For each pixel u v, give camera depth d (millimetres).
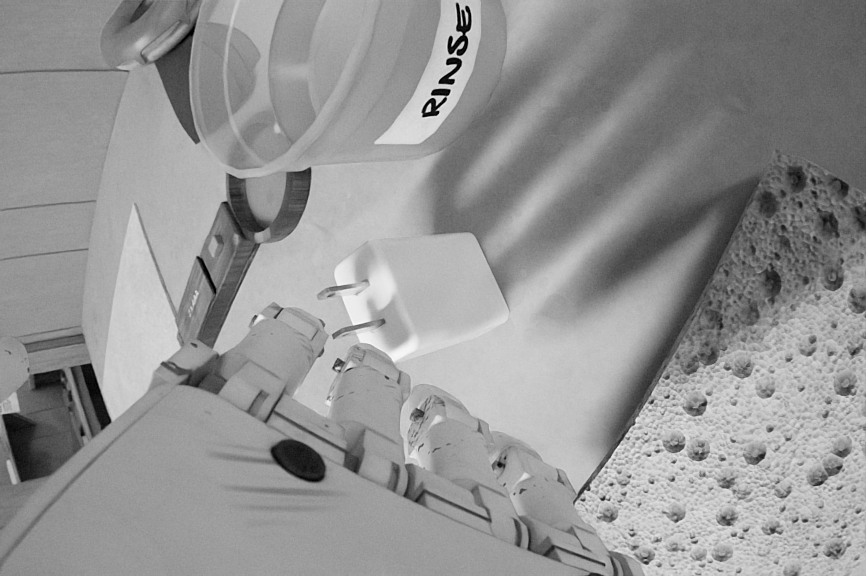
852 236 80
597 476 131
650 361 160
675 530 113
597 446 176
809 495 89
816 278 87
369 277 164
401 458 74
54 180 495
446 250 183
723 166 136
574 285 176
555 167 175
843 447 84
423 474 68
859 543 77
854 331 81
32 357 657
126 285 484
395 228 227
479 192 197
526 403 194
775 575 93
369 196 235
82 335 734
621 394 168
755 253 97
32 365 676
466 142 197
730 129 132
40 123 424
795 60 112
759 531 97
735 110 130
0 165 418
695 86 137
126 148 464
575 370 179
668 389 115
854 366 82
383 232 232
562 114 170
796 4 106
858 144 104
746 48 123
